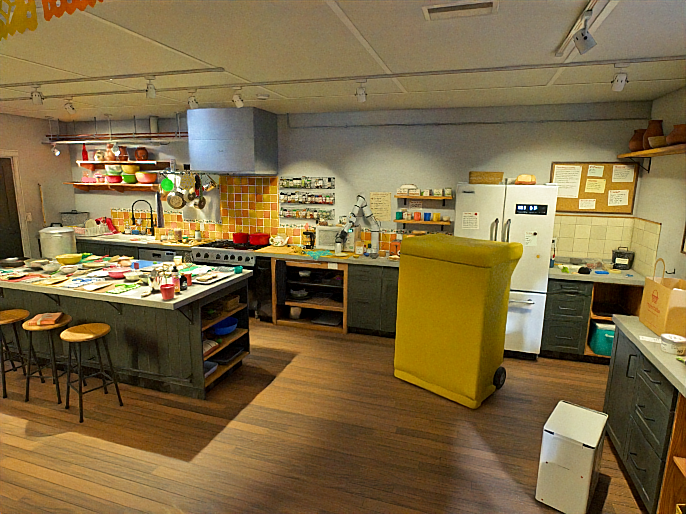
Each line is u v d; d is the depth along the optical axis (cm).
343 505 233.4
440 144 478.5
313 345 453.2
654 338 242.1
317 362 412.0
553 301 412.5
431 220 488.2
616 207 434.5
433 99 419.9
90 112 540.3
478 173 425.5
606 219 439.7
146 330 346.4
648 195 403.2
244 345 405.5
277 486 247.0
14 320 339.3
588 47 191.9
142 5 194.8
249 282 520.2
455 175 479.5
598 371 400.4
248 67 304.4
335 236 490.0
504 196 397.3
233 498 237.4
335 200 530.2
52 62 297.5
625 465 251.6
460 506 233.7
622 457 257.1
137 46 257.6
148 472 257.2
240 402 337.7
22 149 584.4
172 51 267.1
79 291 316.9
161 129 591.7
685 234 326.2
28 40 248.6
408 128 486.3
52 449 277.4
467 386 331.1
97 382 367.0
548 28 217.7
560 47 244.7
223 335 382.6
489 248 313.6
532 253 398.1
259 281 508.6
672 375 198.3
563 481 226.5
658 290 249.8
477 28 219.1
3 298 395.1
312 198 533.0
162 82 357.9
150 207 601.2
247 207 570.2
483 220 406.5
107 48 262.5
